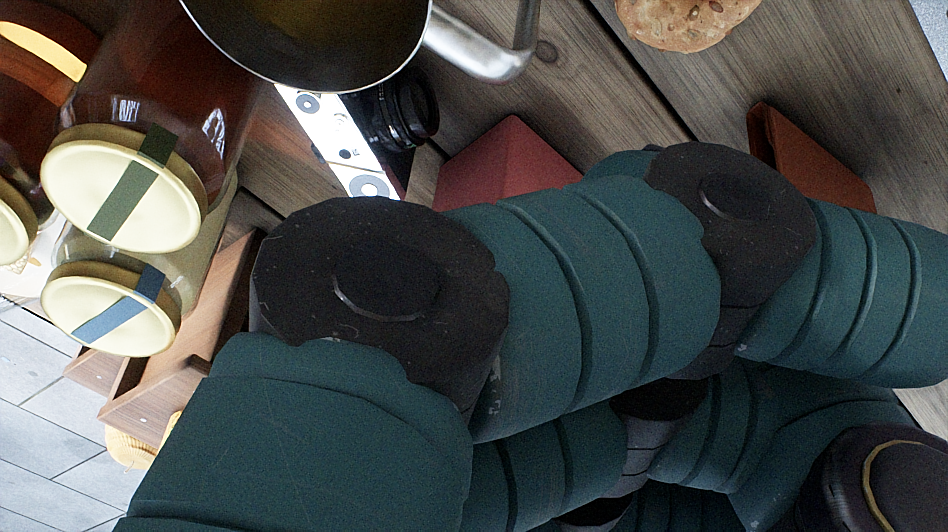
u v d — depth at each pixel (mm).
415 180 634
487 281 96
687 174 121
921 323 123
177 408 636
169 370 608
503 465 130
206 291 686
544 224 105
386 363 84
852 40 517
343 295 89
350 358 83
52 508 3186
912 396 810
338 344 85
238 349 85
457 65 368
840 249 121
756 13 507
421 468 81
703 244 112
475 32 356
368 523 74
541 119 581
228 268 680
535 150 577
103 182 448
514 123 571
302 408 79
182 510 72
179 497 72
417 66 530
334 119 503
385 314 89
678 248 110
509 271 98
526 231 104
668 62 538
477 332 91
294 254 91
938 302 123
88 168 441
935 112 554
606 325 103
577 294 102
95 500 3101
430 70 556
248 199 662
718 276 114
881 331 123
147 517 72
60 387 2483
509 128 568
